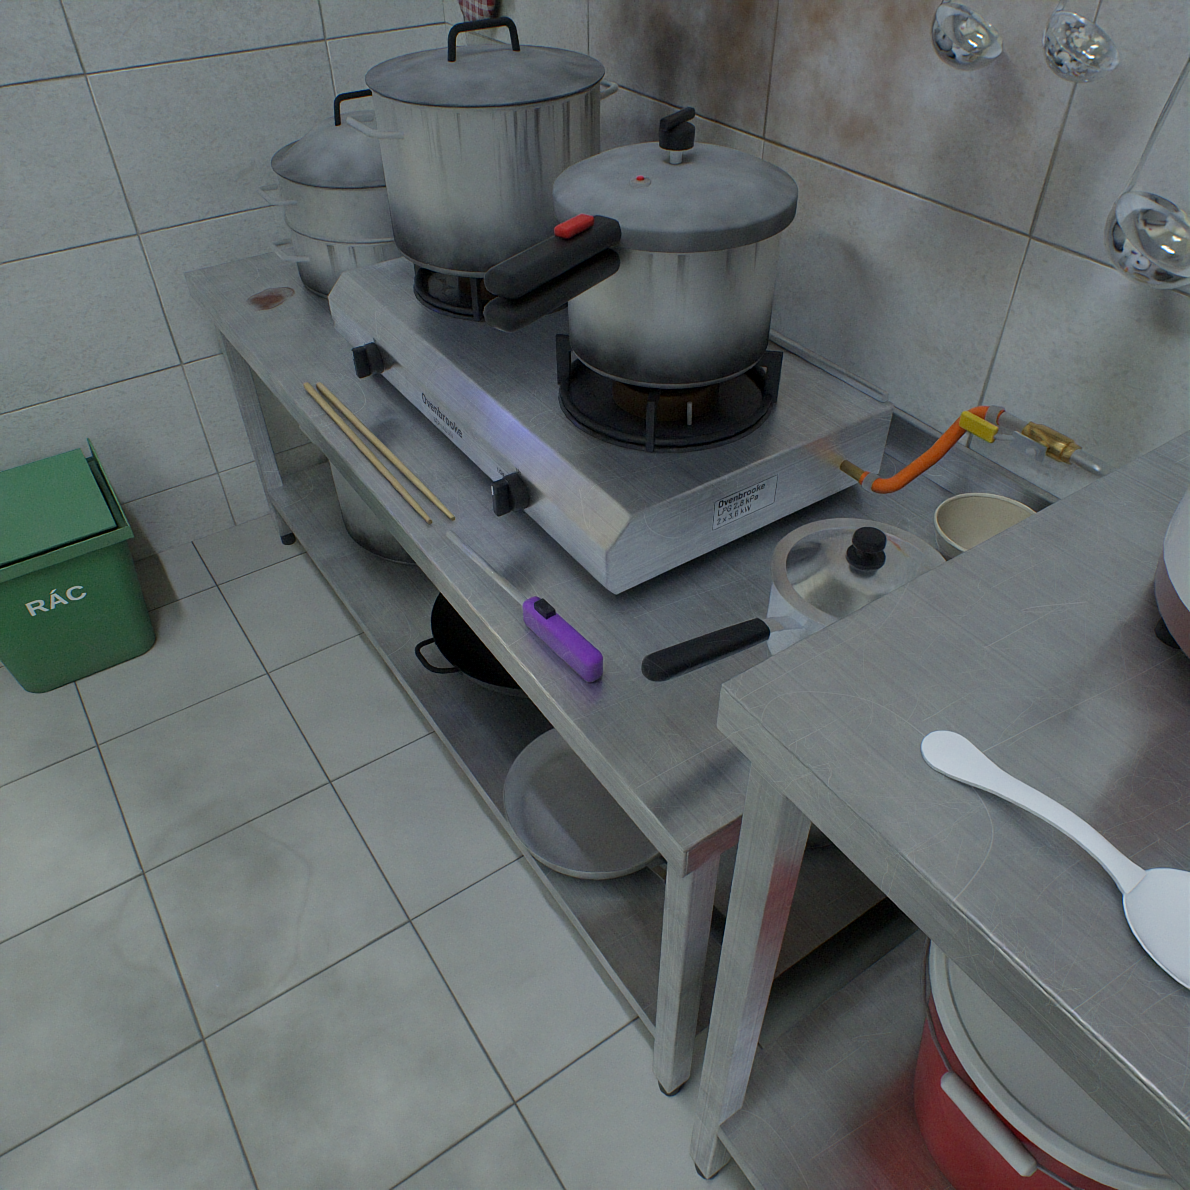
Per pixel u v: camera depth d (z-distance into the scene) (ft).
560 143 3.642
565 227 2.689
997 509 3.401
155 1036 4.127
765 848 2.147
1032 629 1.978
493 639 3.209
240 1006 4.221
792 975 4.303
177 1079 3.993
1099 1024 1.364
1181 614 1.829
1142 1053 1.333
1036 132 2.988
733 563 3.426
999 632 1.972
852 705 1.825
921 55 3.216
